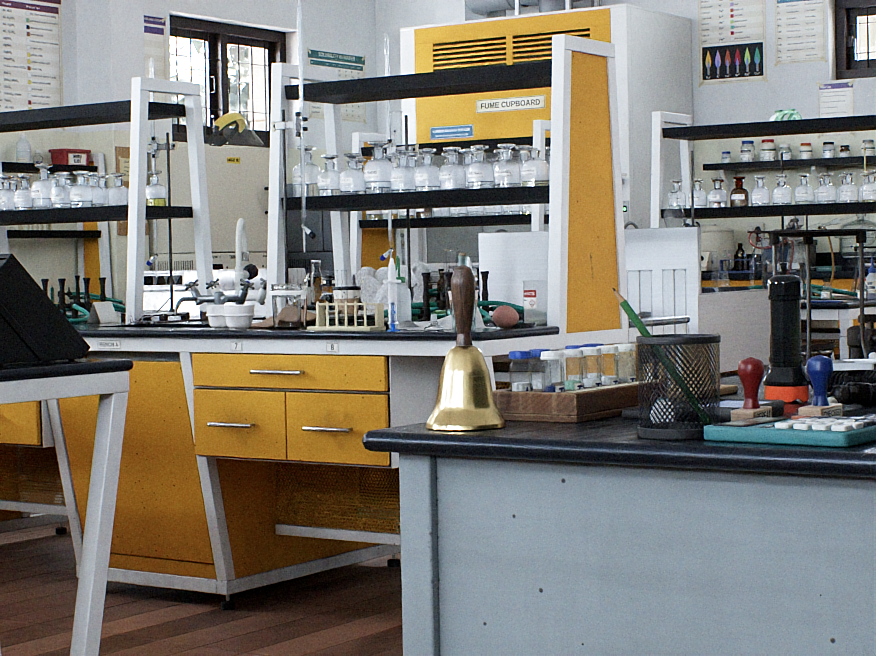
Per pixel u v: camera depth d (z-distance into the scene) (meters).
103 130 9.329
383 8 11.572
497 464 1.828
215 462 5.093
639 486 1.738
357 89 5.189
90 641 3.358
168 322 5.733
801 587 1.648
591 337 4.907
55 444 5.393
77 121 5.977
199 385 4.983
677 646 1.722
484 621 1.844
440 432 1.837
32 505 5.887
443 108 10.385
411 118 10.513
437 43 10.392
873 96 9.772
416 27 10.467
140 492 5.248
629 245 5.830
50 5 9.251
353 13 11.415
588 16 9.829
